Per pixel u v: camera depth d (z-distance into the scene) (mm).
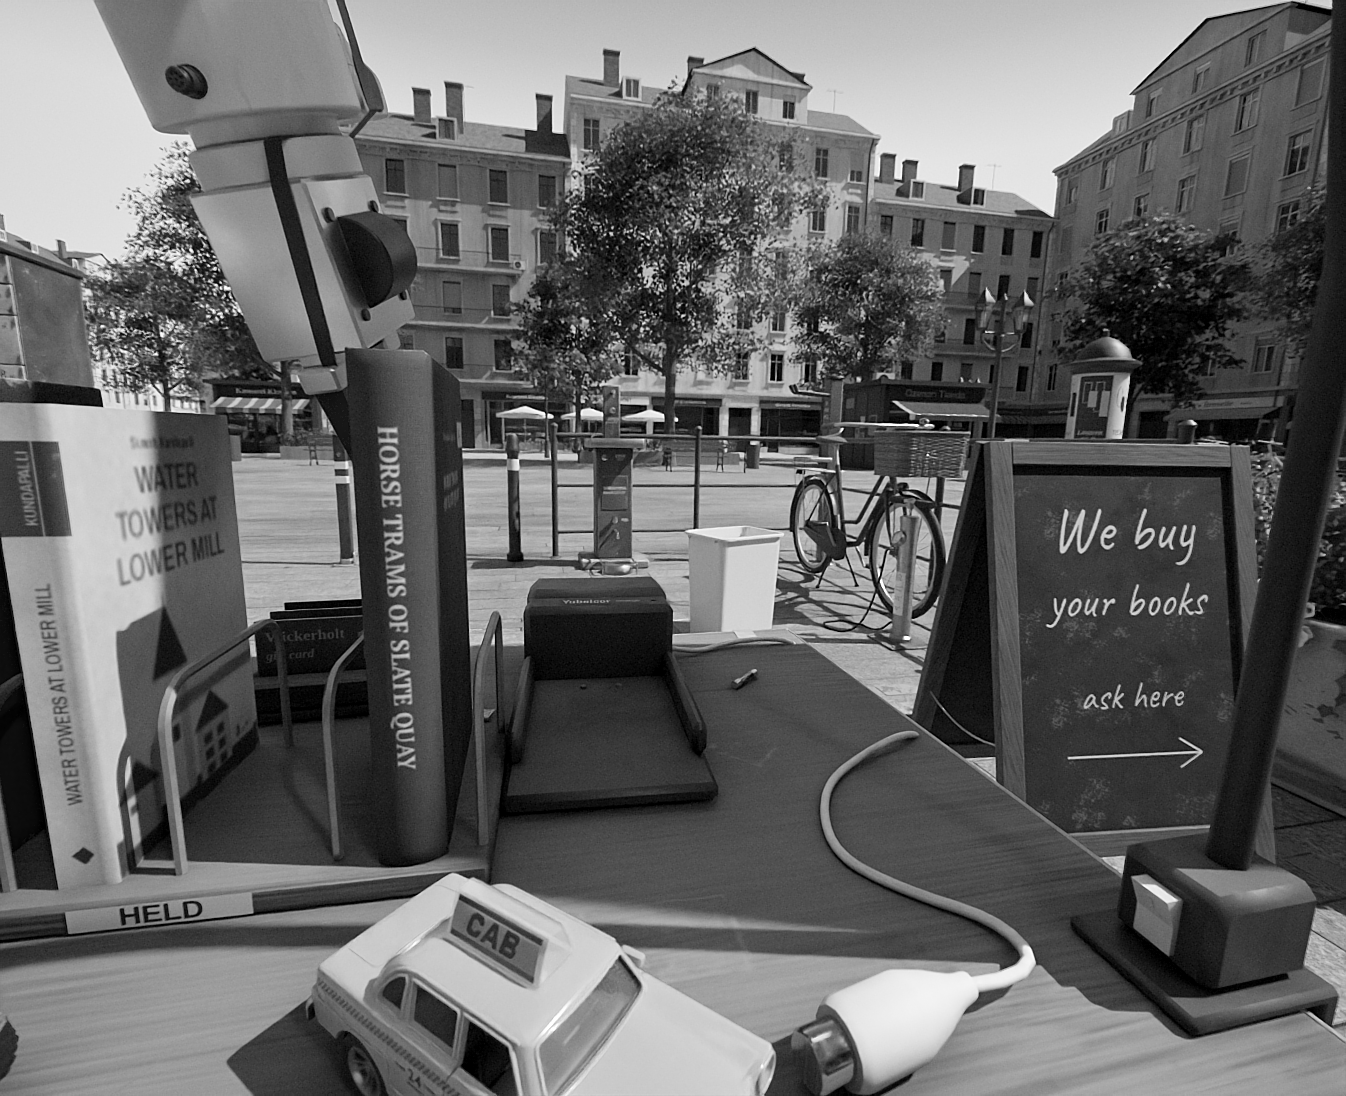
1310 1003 206
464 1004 152
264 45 256
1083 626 1212
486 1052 157
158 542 263
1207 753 1228
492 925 164
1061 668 1202
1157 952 222
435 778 250
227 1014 199
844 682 483
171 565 271
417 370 224
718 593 2795
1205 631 1243
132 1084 177
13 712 255
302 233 288
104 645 232
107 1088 176
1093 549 1224
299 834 270
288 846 262
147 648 255
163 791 264
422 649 239
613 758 338
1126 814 1200
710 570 2820
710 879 264
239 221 285
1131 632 1223
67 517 216
